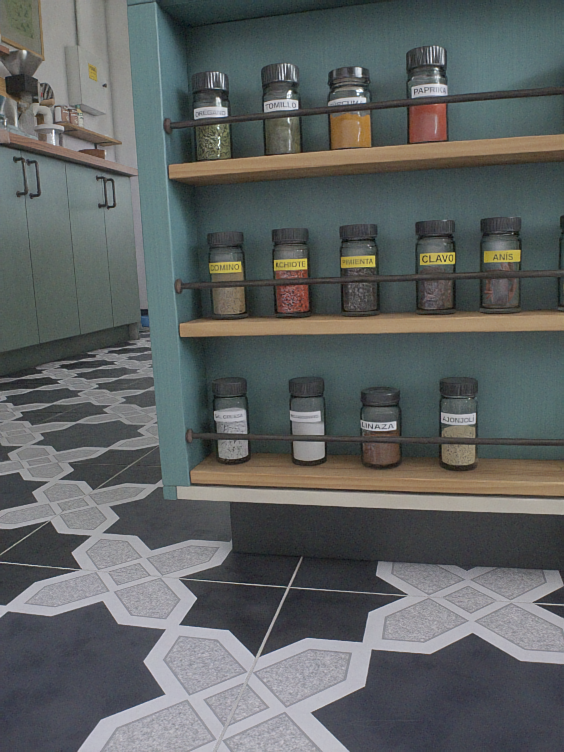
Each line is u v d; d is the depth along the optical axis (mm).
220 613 678
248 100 749
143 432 1458
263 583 740
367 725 500
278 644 617
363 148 652
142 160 705
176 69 726
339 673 568
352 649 604
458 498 695
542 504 676
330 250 760
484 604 670
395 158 646
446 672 561
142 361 2598
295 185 755
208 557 813
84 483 1119
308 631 637
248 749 480
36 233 2493
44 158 2539
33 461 1267
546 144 611
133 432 1462
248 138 758
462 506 696
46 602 713
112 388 2025
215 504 996
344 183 742
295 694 542
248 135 757
